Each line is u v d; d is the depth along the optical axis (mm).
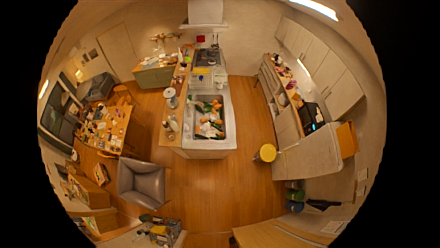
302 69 1619
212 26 1311
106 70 2354
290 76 1924
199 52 2246
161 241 642
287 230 693
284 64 2064
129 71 2684
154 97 2664
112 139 1345
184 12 1524
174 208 1473
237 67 2893
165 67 2121
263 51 2363
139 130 2207
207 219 1397
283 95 1991
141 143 2065
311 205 925
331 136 648
